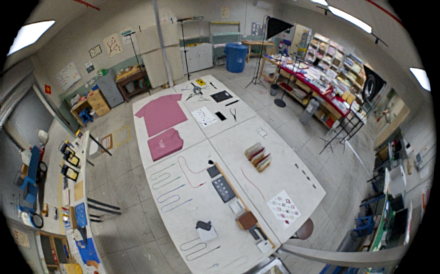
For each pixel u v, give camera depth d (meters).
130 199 1.574
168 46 1.582
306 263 0.921
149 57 1.560
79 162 1.080
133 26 1.881
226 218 0.855
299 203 0.871
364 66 0.833
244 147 1.213
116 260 0.949
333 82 2.099
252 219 0.719
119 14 1.406
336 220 1.202
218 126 1.366
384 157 1.400
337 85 2.045
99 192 1.566
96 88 2.235
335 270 0.614
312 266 0.855
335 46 2.137
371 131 2.348
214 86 1.781
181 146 1.195
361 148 1.967
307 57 3.407
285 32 3.733
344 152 1.946
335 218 1.229
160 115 1.480
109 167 1.861
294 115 2.561
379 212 0.715
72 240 0.490
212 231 0.750
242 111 1.499
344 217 1.182
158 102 1.633
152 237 1.284
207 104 1.576
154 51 1.531
